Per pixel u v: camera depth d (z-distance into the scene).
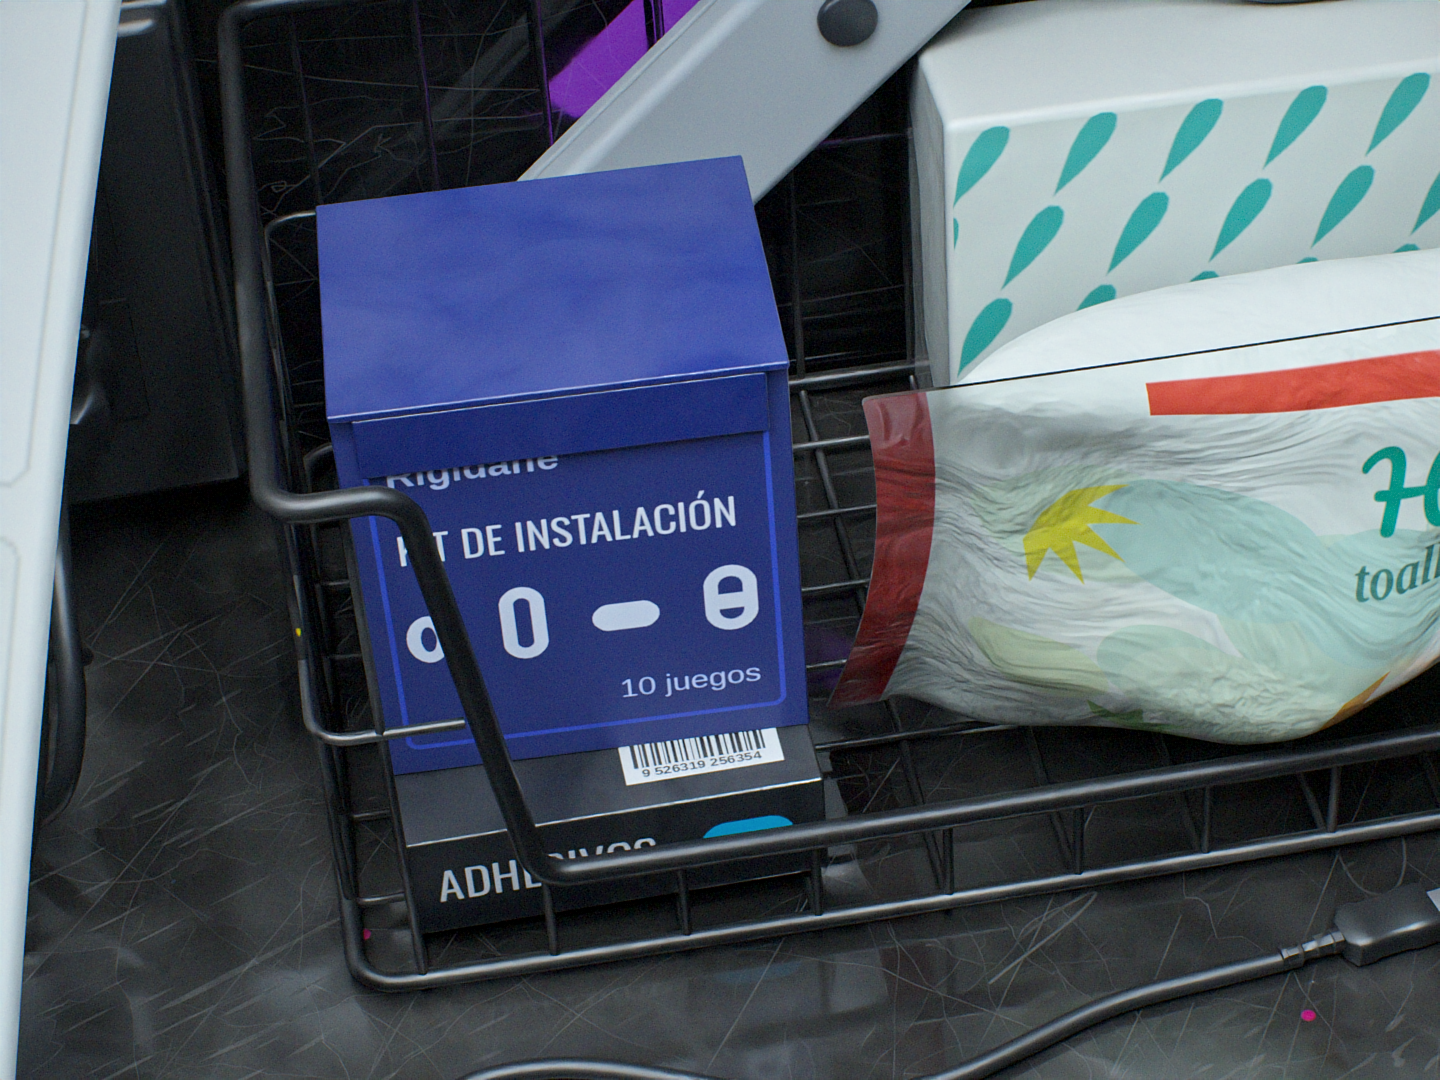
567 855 0.639
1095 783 0.633
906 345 0.767
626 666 0.634
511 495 0.606
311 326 0.752
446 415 0.590
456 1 0.706
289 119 0.718
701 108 0.691
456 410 0.590
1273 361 0.578
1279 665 0.613
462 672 0.590
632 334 0.601
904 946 0.644
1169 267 0.702
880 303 0.772
